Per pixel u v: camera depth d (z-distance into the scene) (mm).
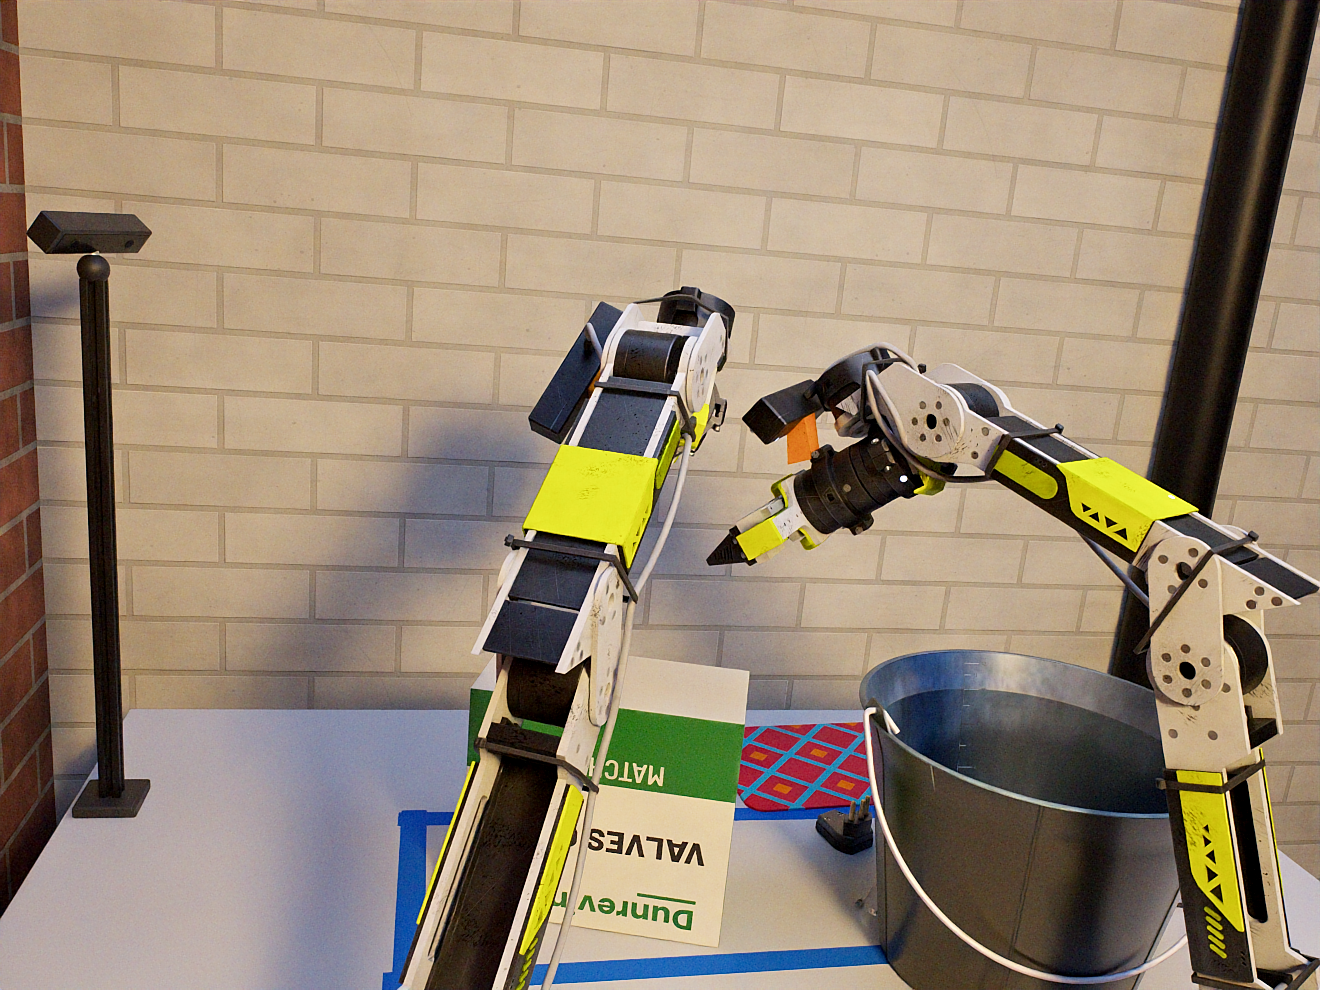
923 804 885
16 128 1224
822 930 1023
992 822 840
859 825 1152
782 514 872
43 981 866
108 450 1028
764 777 1298
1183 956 1032
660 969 948
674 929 984
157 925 945
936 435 815
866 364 848
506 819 694
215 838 1080
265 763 1231
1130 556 713
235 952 920
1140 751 1034
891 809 931
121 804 1101
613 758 952
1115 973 878
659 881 974
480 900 672
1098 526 726
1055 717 1090
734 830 1182
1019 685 1100
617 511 703
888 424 882
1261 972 725
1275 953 721
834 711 1506
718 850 960
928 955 923
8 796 1281
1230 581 670
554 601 667
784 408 876
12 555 1266
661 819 960
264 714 1346
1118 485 740
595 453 738
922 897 869
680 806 955
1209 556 673
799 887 1088
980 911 873
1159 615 701
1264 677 710
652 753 946
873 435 872
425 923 640
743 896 1065
